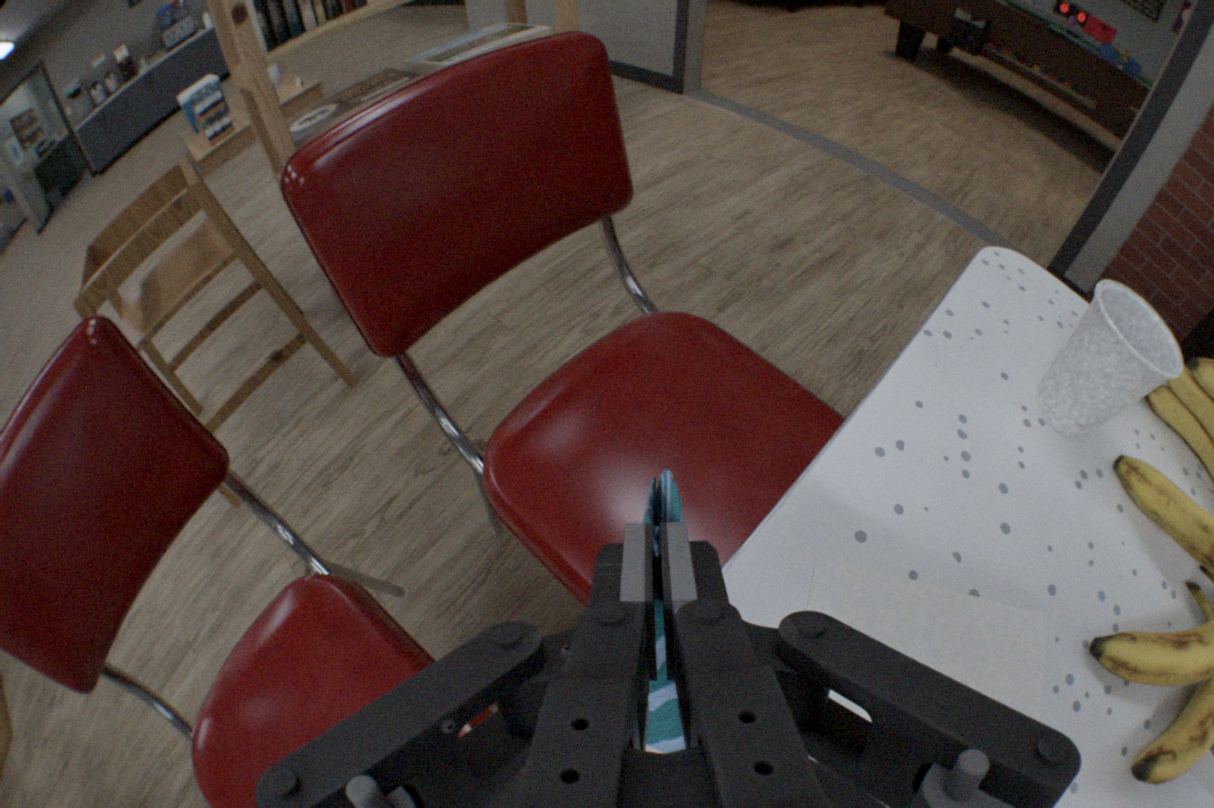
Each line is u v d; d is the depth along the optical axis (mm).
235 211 1632
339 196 359
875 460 326
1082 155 2497
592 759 60
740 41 2570
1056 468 337
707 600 101
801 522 304
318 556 575
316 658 476
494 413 1194
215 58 2835
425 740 68
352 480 1093
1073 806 232
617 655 86
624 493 592
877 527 306
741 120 1940
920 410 347
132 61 1864
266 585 959
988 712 70
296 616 495
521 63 409
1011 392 364
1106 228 1279
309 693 457
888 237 1613
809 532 302
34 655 212
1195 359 304
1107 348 269
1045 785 56
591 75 472
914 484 321
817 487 315
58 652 246
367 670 481
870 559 297
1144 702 261
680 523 133
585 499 586
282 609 498
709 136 1843
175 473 370
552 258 1441
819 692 91
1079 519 320
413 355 1259
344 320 1310
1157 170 987
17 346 1278
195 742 404
